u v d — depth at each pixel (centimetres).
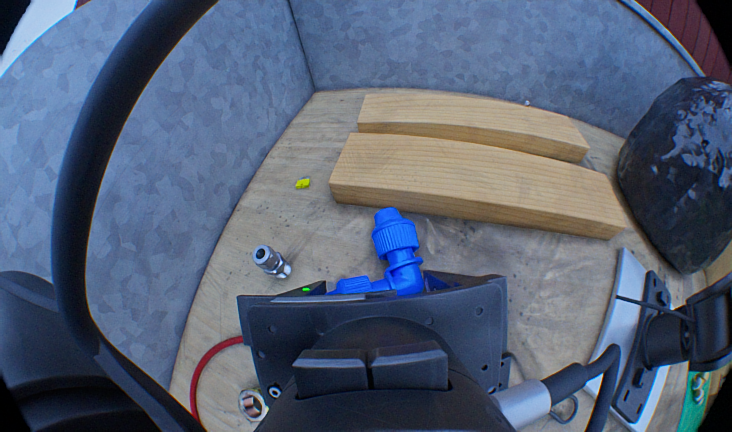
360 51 34.4
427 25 27.2
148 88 11.5
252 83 25.8
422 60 33.5
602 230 15.4
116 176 10.6
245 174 28.9
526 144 24.4
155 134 14.0
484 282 7.3
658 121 8.5
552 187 17.9
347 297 8.3
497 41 25.4
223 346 16.5
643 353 6.4
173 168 17.0
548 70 25.4
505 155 21.1
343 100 39.3
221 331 18.1
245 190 29.0
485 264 18.8
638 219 15.1
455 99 28.6
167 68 12.7
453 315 6.8
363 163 22.8
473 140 26.5
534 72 27.2
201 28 14.2
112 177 10.2
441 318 6.9
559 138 22.0
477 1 20.6
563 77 24.9
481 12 22.0
